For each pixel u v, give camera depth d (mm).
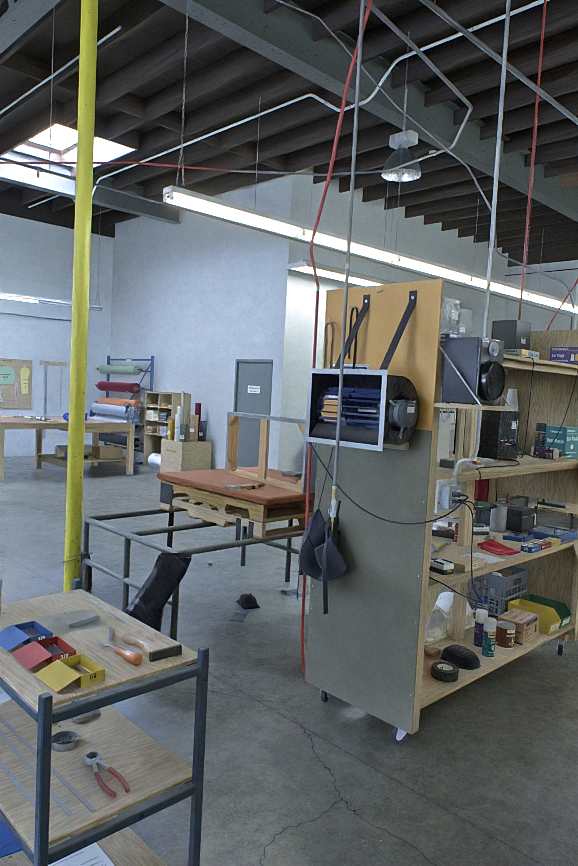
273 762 2786
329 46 6196
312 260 3090
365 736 3035
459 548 3613
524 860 2271
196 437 11073
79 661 1659
